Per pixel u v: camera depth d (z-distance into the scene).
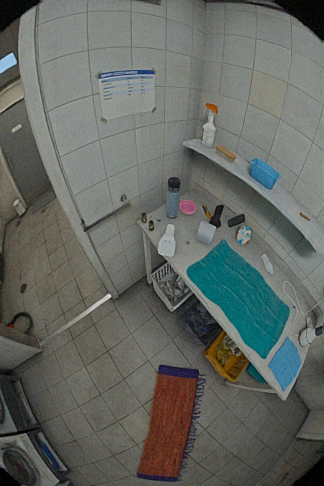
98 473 0.486
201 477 0.485
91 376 1.163
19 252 1.933
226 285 0.769
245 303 0.709
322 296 0.550
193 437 0.830
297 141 0.417
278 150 0.536
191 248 0.905
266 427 0.717
